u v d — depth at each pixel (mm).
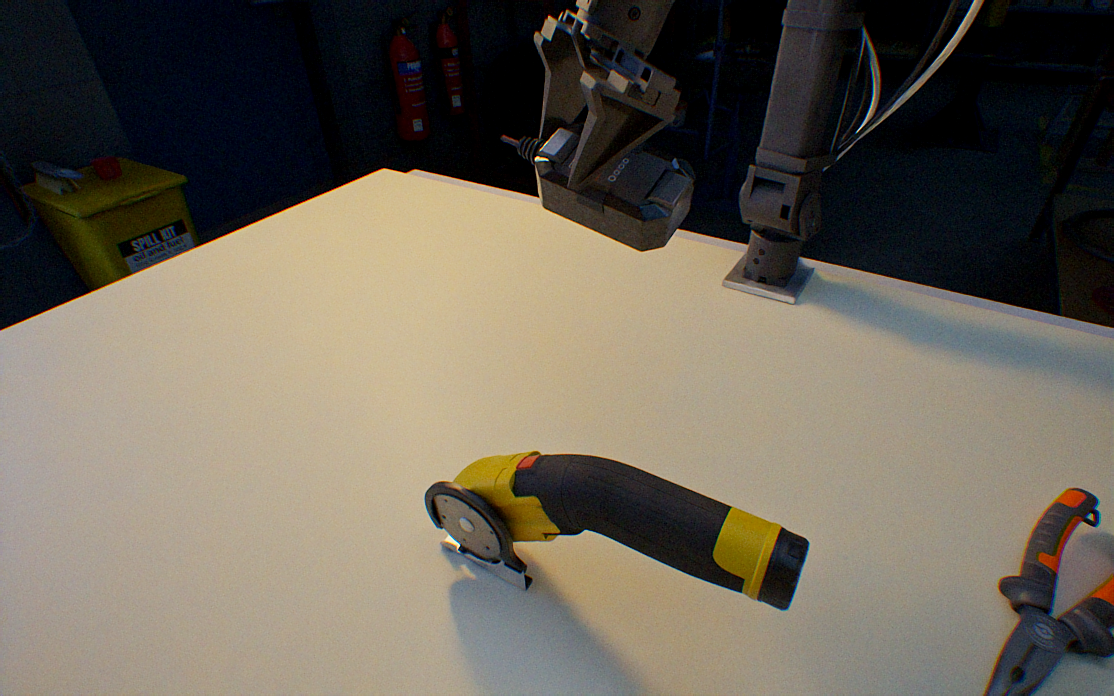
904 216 2958
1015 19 5061
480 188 1047
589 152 416
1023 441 526
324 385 616
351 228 921
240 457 537
